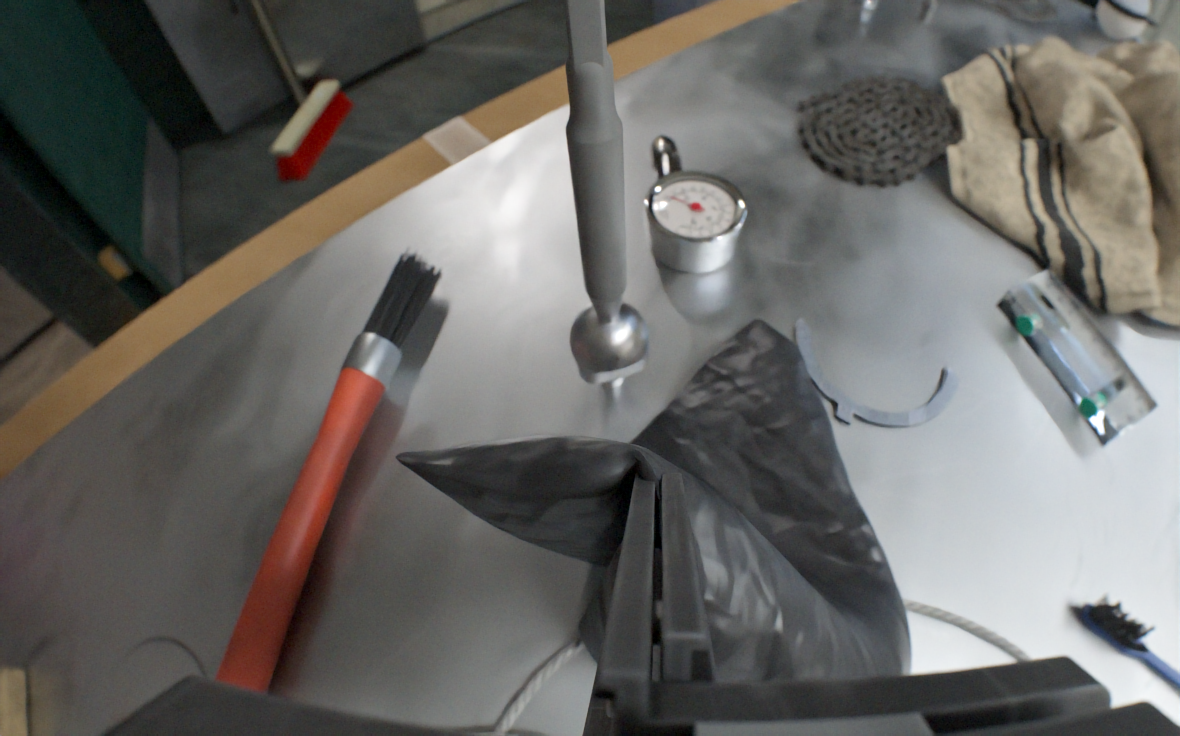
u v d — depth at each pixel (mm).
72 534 246
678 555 78
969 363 259
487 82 1951
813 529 207
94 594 229
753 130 363
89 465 269
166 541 243
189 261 1612
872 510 227
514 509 139
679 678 56
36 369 1449
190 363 300
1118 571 196
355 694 204
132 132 1529
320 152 1829
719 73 403
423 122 1852
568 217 331
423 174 551
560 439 139
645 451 128
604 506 131
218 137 1991
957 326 271
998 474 228
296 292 320
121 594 229
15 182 925
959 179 311
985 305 276
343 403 249
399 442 263
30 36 990
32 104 943
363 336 265
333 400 251
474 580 227
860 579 187
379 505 247
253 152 1890
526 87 620
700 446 243
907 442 241
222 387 289
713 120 372
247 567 234
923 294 283
